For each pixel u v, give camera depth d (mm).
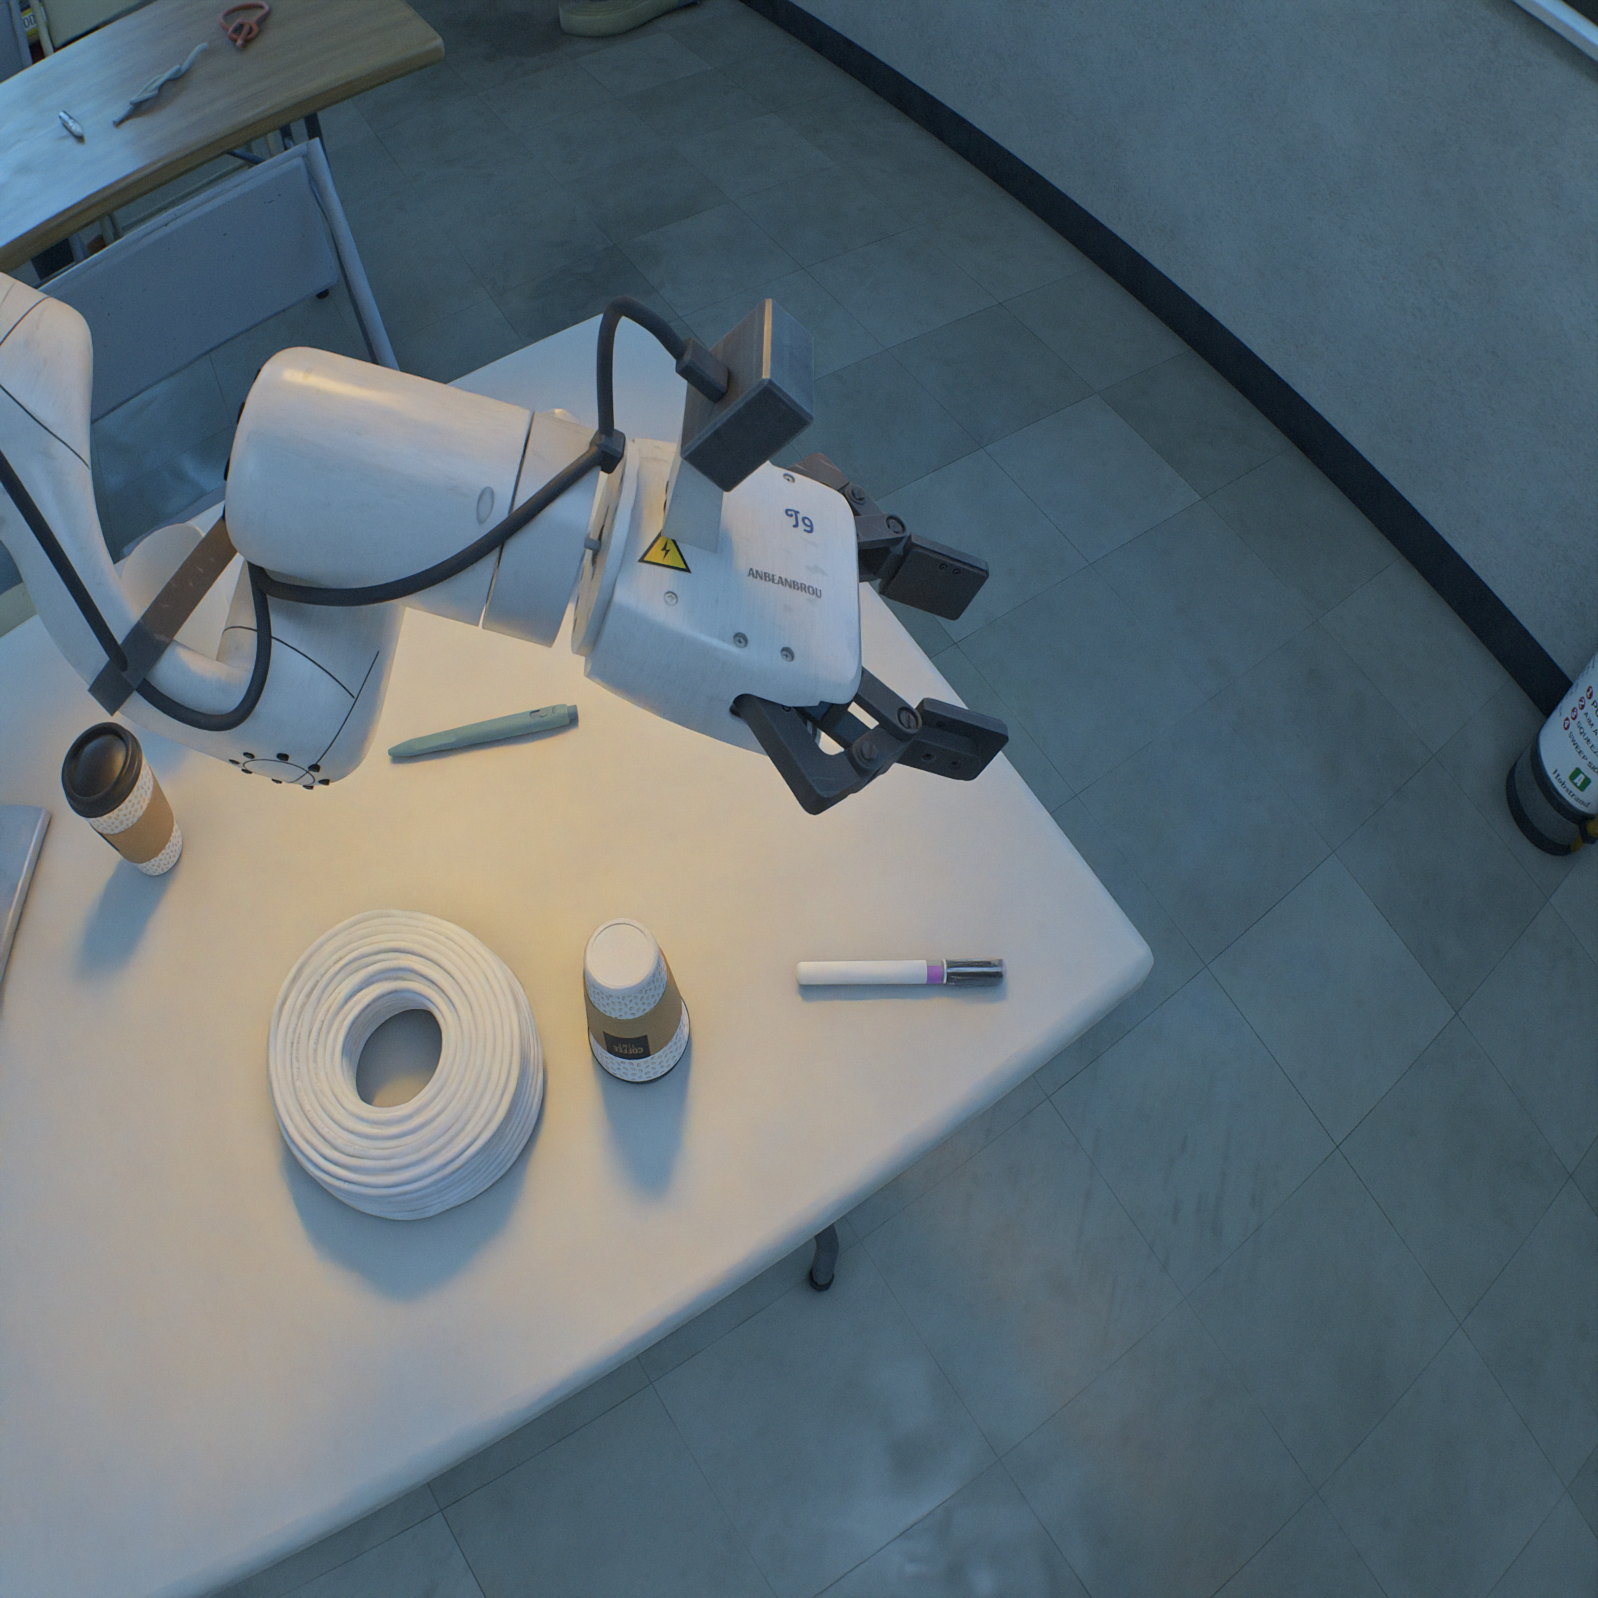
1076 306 2278
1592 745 1452
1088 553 1915
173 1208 626
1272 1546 1136
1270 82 1718
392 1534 1138
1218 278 2068
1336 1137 1404
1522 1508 1120
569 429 393
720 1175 657
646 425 974
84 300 1083
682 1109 677
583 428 400
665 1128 671
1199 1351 1268
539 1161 658
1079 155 2241
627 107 2697
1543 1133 1390
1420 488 1846
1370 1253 1320
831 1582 1136
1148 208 2143
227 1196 634
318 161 1178
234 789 782
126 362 1161
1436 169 1509
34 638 855
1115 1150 1404
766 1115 676
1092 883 759
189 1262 610
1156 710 1752
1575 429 1487
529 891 748
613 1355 606
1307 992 1513
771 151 2572
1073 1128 1419
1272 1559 1127
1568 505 1560
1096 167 2215
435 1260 624
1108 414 2102
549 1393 592
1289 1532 1143
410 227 2416
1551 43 1204
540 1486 1182
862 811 784
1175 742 1722
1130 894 1590
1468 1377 1223
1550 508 1597
